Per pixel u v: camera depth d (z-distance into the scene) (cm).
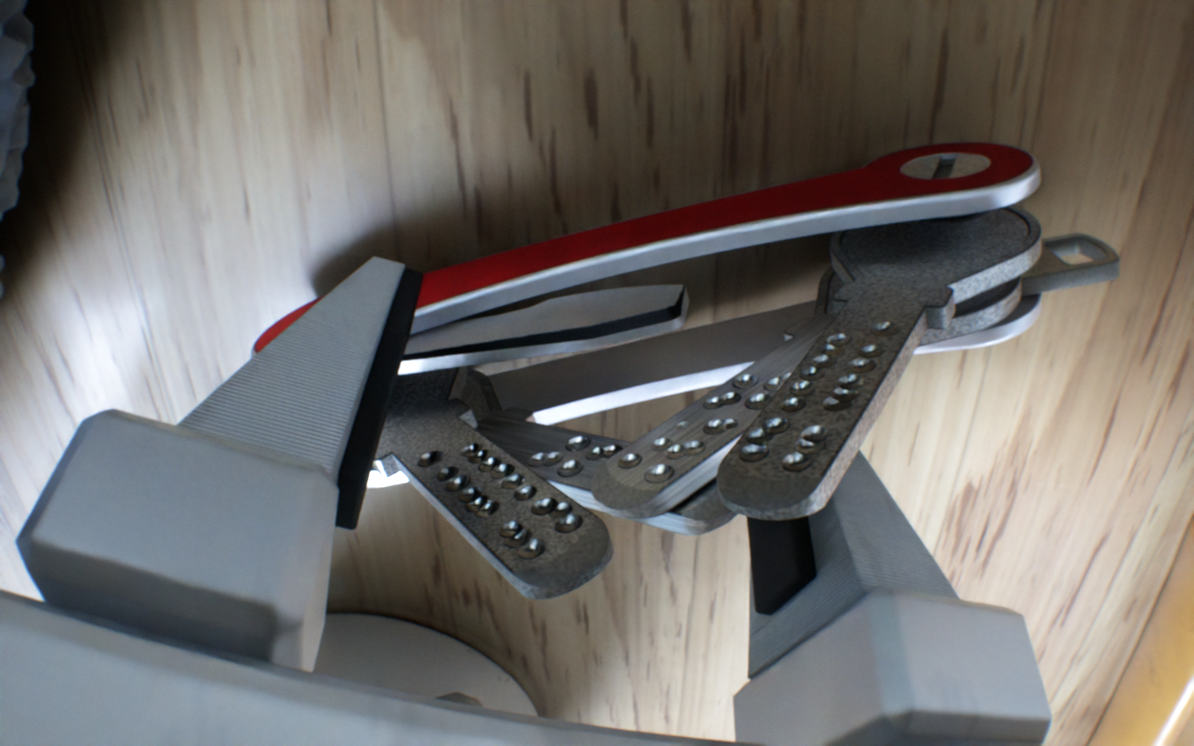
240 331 10.4
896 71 8.4
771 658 6.6
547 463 7.5
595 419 11.0
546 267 8.2
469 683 12.2
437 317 8.2
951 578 12.4
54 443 11.6
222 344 10.5
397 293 6.8
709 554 12.2
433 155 9.2
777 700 6.1
